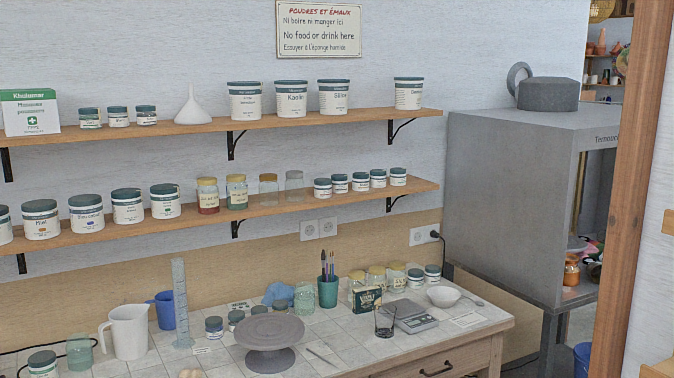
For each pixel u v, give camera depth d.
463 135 2.345
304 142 2.129
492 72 2.521
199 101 1.896
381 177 2.148
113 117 1.636
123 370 1.669
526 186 2.073
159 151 1.867
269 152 2.066
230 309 2.019
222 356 1.746
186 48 1.837
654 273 0.612
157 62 1.802
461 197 2.404
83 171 1.764
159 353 1.764
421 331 1.901
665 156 0.586
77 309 1.849
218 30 1.875
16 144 1.463
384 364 1.744
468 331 1.906
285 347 1.612
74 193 1.765
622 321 0.649
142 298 1.950
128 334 1.690
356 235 2.347
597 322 0.656
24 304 1.765
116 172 1.814
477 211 2.326
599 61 7.882
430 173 2.472
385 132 2.304
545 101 2.370
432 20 2.297
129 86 1.776
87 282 1.845
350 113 2.030
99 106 1.745
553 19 2.637
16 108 1.480
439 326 1.935
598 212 2.829
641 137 0.588
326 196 2.002
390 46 2.224
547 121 2.070
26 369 1.675
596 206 2.830
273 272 2.187
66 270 1.804
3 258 1.706
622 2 7.459
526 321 3.041
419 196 2.470
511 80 2.575
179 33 1.816
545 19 2.612
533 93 2.393
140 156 1.840
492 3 2.433
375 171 2.156
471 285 2.762
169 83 1.835
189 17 1.820
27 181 1.692
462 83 2.449
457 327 1.928
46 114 1.522
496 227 2.238
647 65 0.567
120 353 1.711
